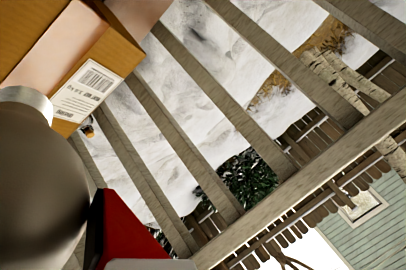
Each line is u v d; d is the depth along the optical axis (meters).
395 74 3.562
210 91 0.464
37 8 0.226
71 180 0.071
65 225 0.066
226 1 0.467
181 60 0.500
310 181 0.339
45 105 0.122
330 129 3.865
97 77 0.323
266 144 0.409
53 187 0.064
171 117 0.522
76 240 0.075
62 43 0.261
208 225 4.624
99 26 0.272
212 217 4.608
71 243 0.070
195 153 0.471
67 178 0.070
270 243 4.106
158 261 0.058
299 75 0.396
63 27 0.249
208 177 0.450
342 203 3.694
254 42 0.435
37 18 0.232
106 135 0.574
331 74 2.313
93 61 0.301
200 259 0.400
